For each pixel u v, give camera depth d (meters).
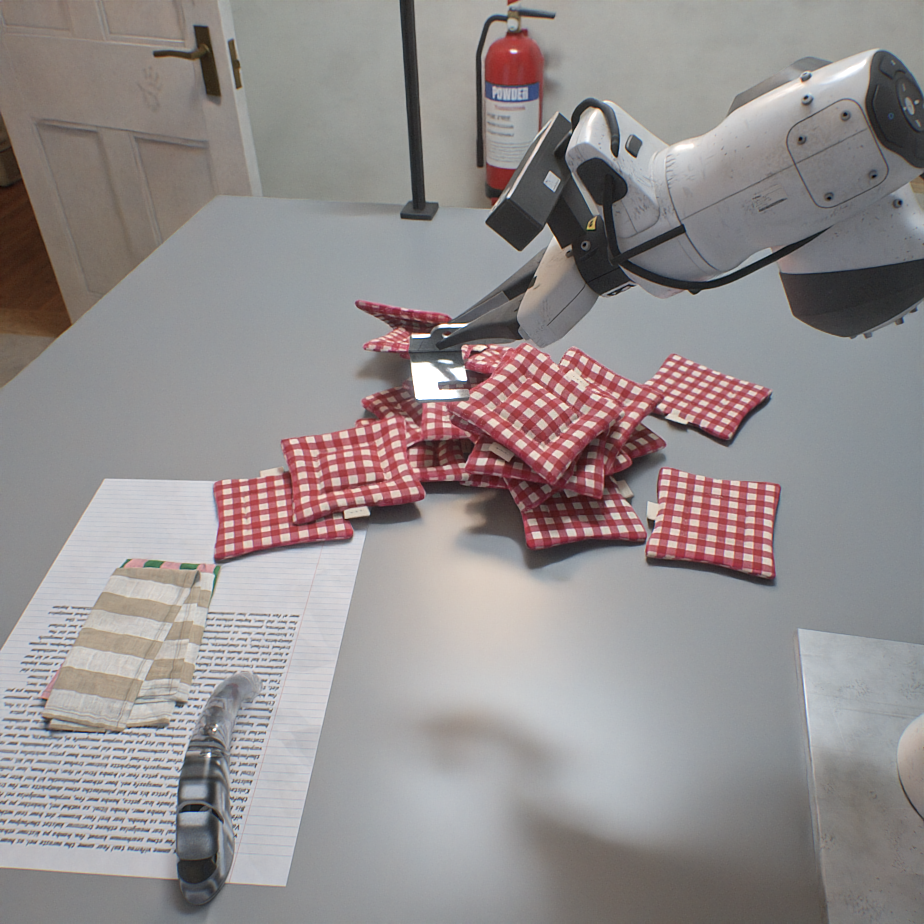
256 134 2.467
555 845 0.660
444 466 0.992
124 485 1.016
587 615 0.840
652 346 1.224
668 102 2.202
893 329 1.243
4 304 3.266
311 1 2.219
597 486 0.907
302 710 0.763
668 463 1.018
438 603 0.858
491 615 0.843
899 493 0.965
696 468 1.010
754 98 0.546
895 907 0.601
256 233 1.571
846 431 1.057
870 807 0.660
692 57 2.127
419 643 0.819
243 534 0.926
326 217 1.618
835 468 1.002
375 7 2.199
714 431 1.045
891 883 0.614
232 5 2.262
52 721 0.751
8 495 1.008
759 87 0.547
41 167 2.522
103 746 0.740
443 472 0.984
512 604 0.854
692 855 0.651
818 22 2.027
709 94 2.171
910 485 0.975
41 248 3.657
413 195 1.589
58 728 0.753
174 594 0.858
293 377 1.189
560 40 2.162
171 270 1.463
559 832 0.668
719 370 1.171
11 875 0.653
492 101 2.133
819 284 0.580
